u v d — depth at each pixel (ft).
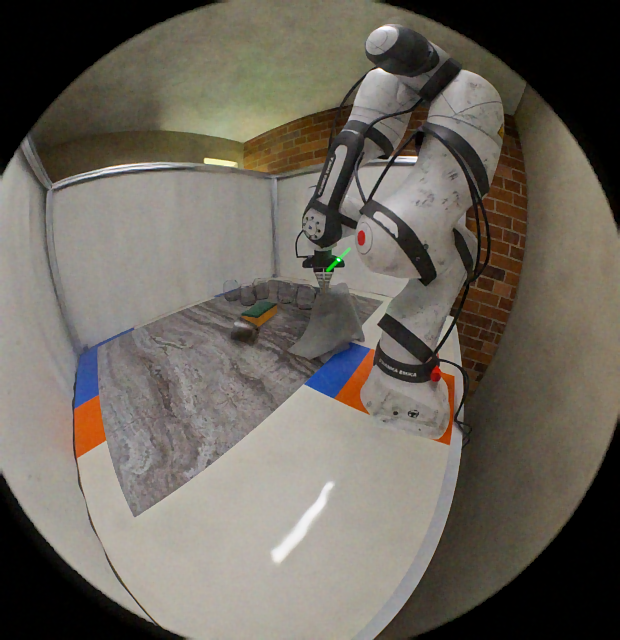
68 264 1.341
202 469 0.835
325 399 1.367
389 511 0.614
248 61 1.000
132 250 2.158
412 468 0.808
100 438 0.802
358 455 0.947
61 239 1.123
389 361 1.043
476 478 1.521
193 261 3.112
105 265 1.861
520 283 1.939
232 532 0.541
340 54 0.871
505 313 2.366
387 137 0.713
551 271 1.008
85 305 1.730
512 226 1.752
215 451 0.957
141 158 2.400
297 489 0.783
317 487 0.790
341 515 0.638
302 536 0.549
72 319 1.566
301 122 3.117
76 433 0.728
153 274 2.586
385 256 0.693
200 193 2.740
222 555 0.416
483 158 0.328
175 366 1.673
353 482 0.799
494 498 0.873
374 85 0.463
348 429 1.121
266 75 1.433
